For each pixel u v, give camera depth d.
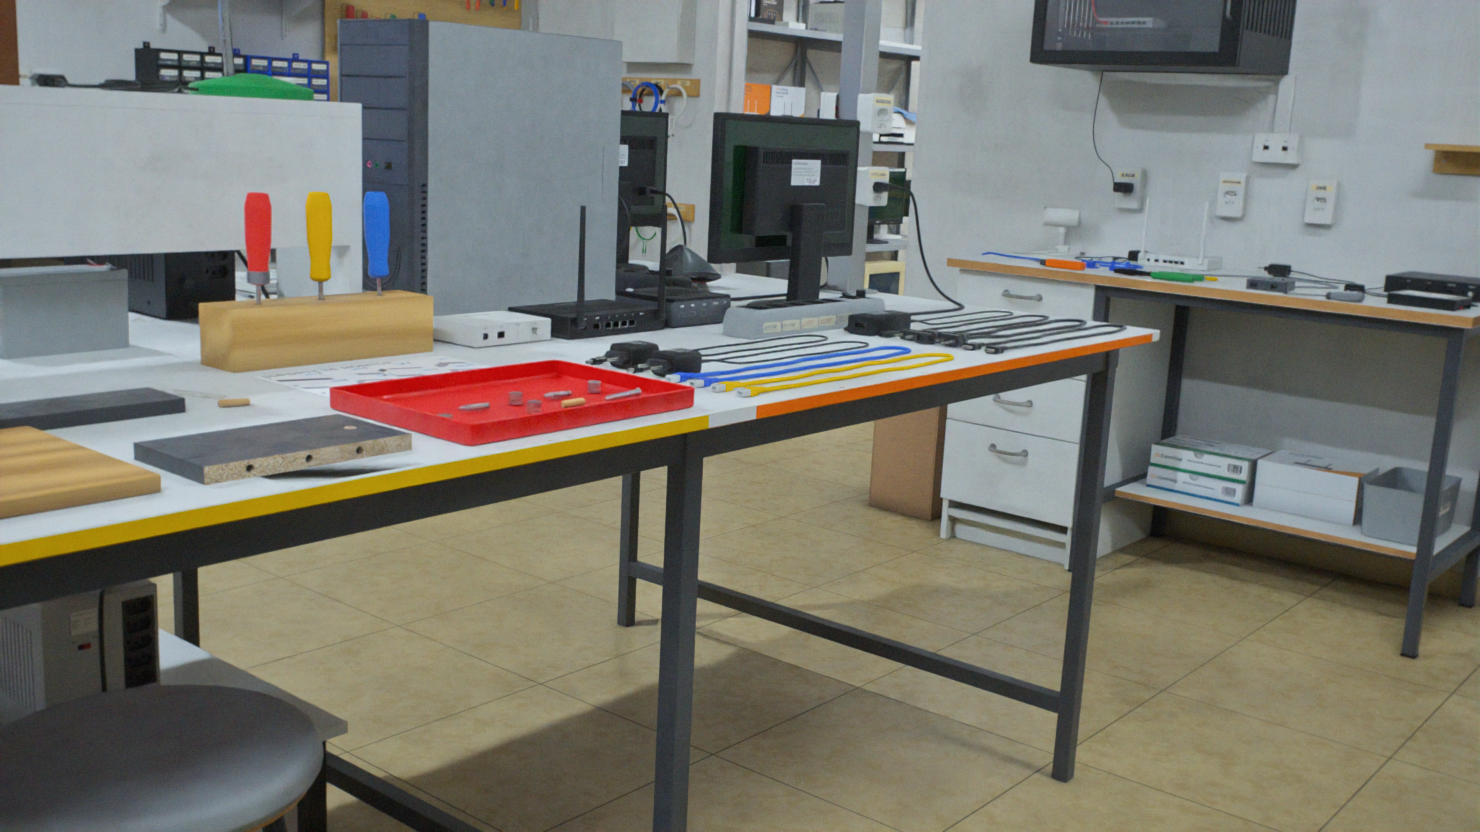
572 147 2.169
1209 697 2.940
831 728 2.693
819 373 1.778
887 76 7.519
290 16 4.759
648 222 2.976
